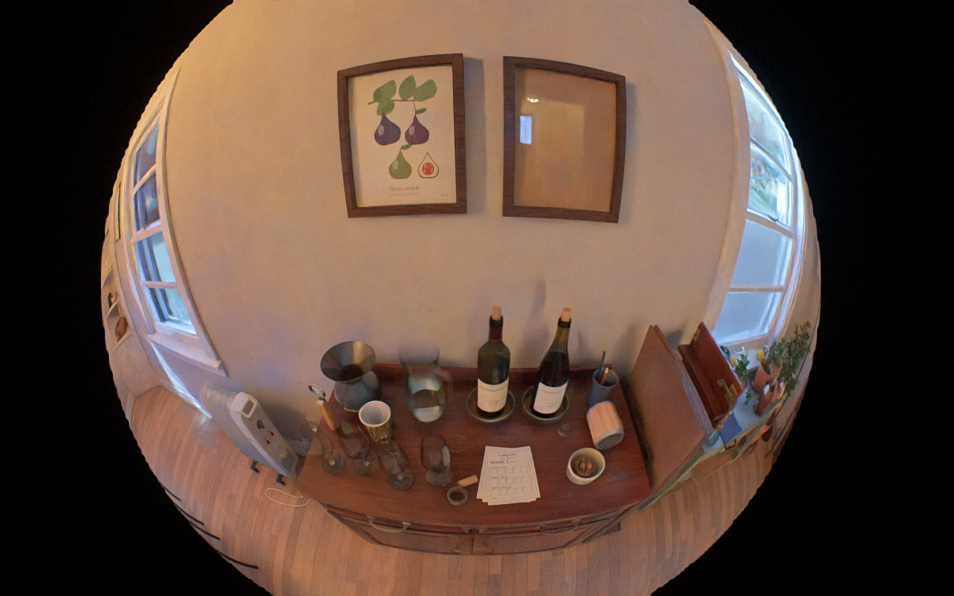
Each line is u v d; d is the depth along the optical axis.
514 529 0.577
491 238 0.720
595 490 0.541
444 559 0.917
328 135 0.609
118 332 0.928
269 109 0.563
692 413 0.476
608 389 0.711
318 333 0.902
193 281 0.848
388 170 0.636
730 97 0.417
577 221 0.684
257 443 0.957
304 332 0.906
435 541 0.691
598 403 0.689
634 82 0.495
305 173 0.655
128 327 1.135
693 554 0.424
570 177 0.620
